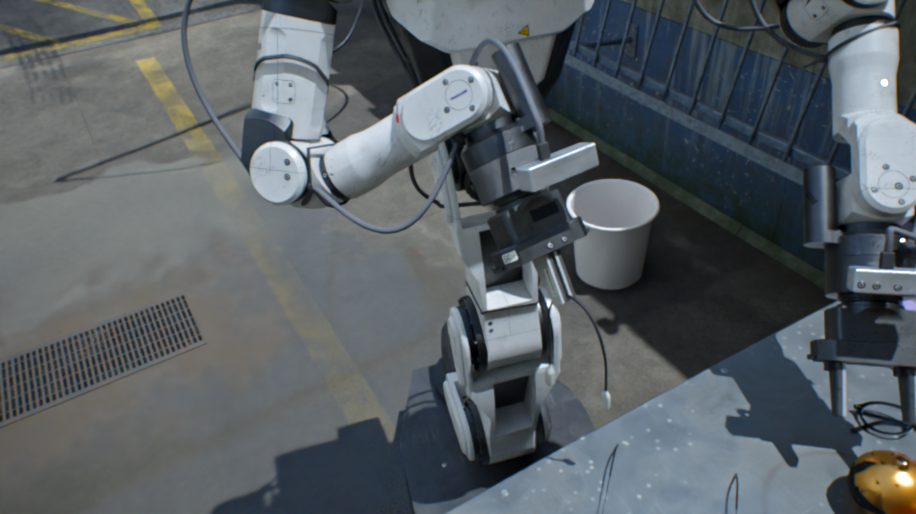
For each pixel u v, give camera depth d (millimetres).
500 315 1283
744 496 903
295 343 2293
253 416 2075
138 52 4330
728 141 1991
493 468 1673
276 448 1981
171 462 1978
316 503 1838
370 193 2949
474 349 1320
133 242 2804
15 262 2761
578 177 2915
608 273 2324
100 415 2132
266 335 2334
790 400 1011
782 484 913
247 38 4395
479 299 1265
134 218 2936
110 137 3506
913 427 966
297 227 2797
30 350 2371
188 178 3152
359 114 3510
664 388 2036
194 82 932
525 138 828
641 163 2896
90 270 2685
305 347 2275
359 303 2418
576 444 978
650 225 2267
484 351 1308
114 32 4605
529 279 1276
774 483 915
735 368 1061
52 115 3736
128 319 2449
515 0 907
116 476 1960
